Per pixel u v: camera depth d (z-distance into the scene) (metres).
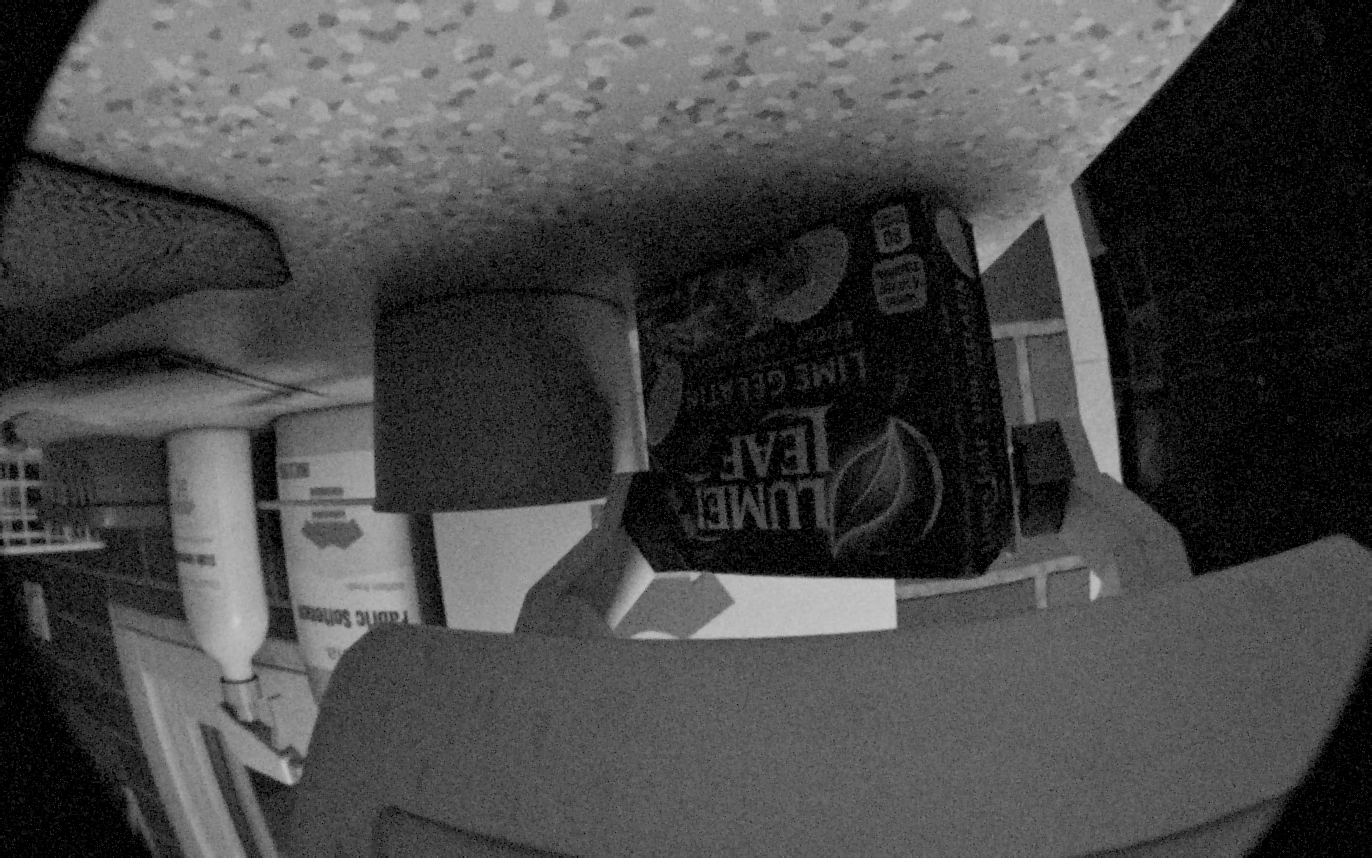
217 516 0.334
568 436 0.151
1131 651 0.067
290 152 0.070
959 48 0.065
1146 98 0.072
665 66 0.068
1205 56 1.214
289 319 0.145
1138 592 0.074
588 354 0.160
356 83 0.059
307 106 0.061
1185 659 0.062
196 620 0.324
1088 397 0.354
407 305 0.151
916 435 0.111
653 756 0.080
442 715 0.093
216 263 0.082
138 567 0.453
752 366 0.139
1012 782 0.061
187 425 0.323
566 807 0.076
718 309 0.145
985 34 0.062
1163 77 0.065
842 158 0.097
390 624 0.114
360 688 0.101
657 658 0.093
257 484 0.431
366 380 0.249
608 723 0.086
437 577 0.323
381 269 0.122
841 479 0.122
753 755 0.076
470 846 0.075
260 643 0.355
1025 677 0.071
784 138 0.089
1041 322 0.361
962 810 0.061
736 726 0.080
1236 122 1.557
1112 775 0.056
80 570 0.474
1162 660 0.064
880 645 0.084
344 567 0.304
